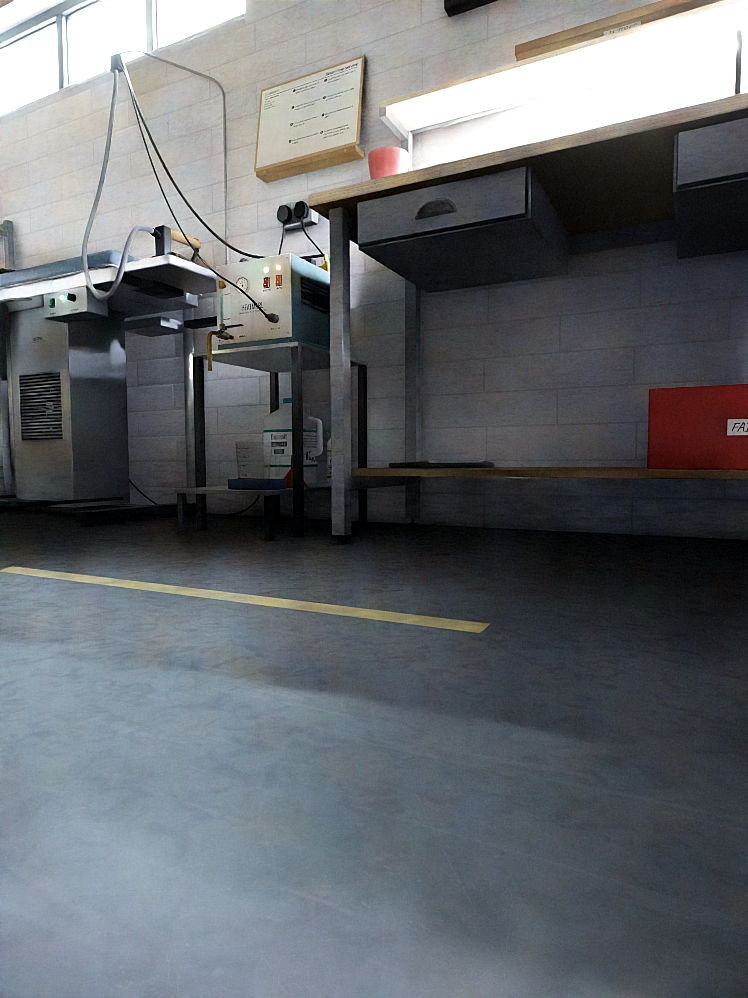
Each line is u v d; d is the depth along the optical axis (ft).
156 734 1.686
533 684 2.045
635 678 2.097
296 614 2.983
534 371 6.364
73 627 2.769
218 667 2.227
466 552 4.927
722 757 1.542
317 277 6.403
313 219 7.317
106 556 4.806
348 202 5.122
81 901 1.049
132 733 1.693
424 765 1.509
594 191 4.932
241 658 2.327
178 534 6.131
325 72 7.201
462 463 5.379
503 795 1.373
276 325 6.080
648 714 1.802
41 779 1.451
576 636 2.593
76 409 7.546
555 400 6.290
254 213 7.832
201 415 6.403
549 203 5.084
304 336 6.217
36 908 1.033
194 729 1.716
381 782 1.430
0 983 0.885
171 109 8.350
